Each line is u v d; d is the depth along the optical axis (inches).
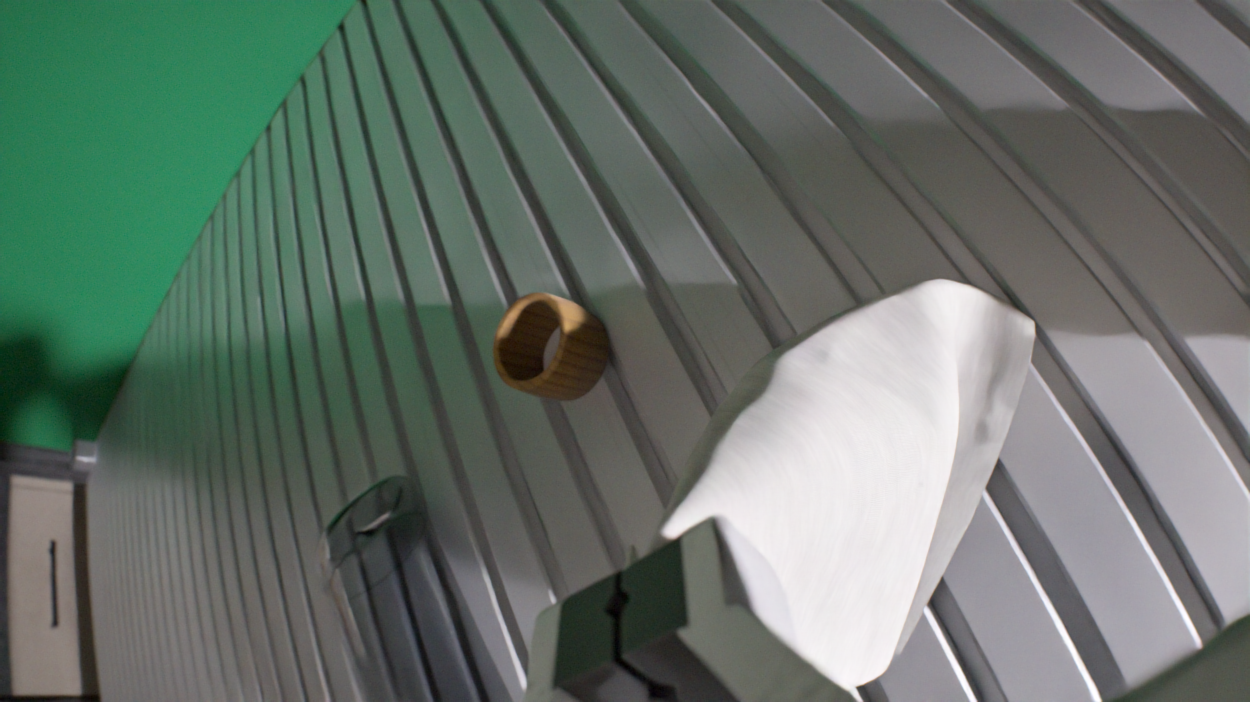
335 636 14.94
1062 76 7.50
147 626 24.42
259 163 24.02
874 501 5.46
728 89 10.80
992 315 7.50
